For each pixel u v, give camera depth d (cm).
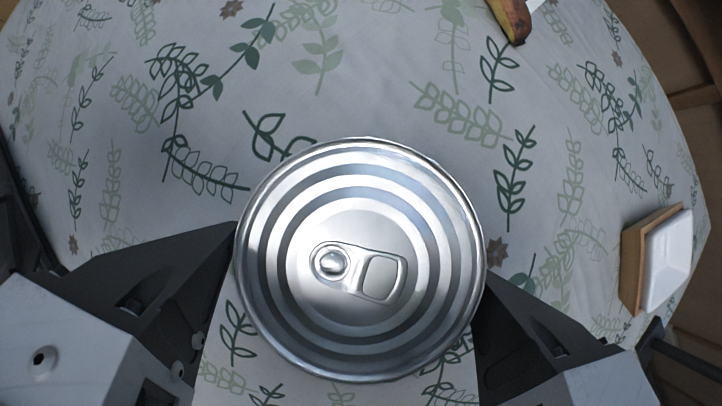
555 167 17.9
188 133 16.5
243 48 16.3
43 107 15.0
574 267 18.5
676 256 15.9
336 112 17.0
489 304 8.1
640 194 18.7
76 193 16.0
